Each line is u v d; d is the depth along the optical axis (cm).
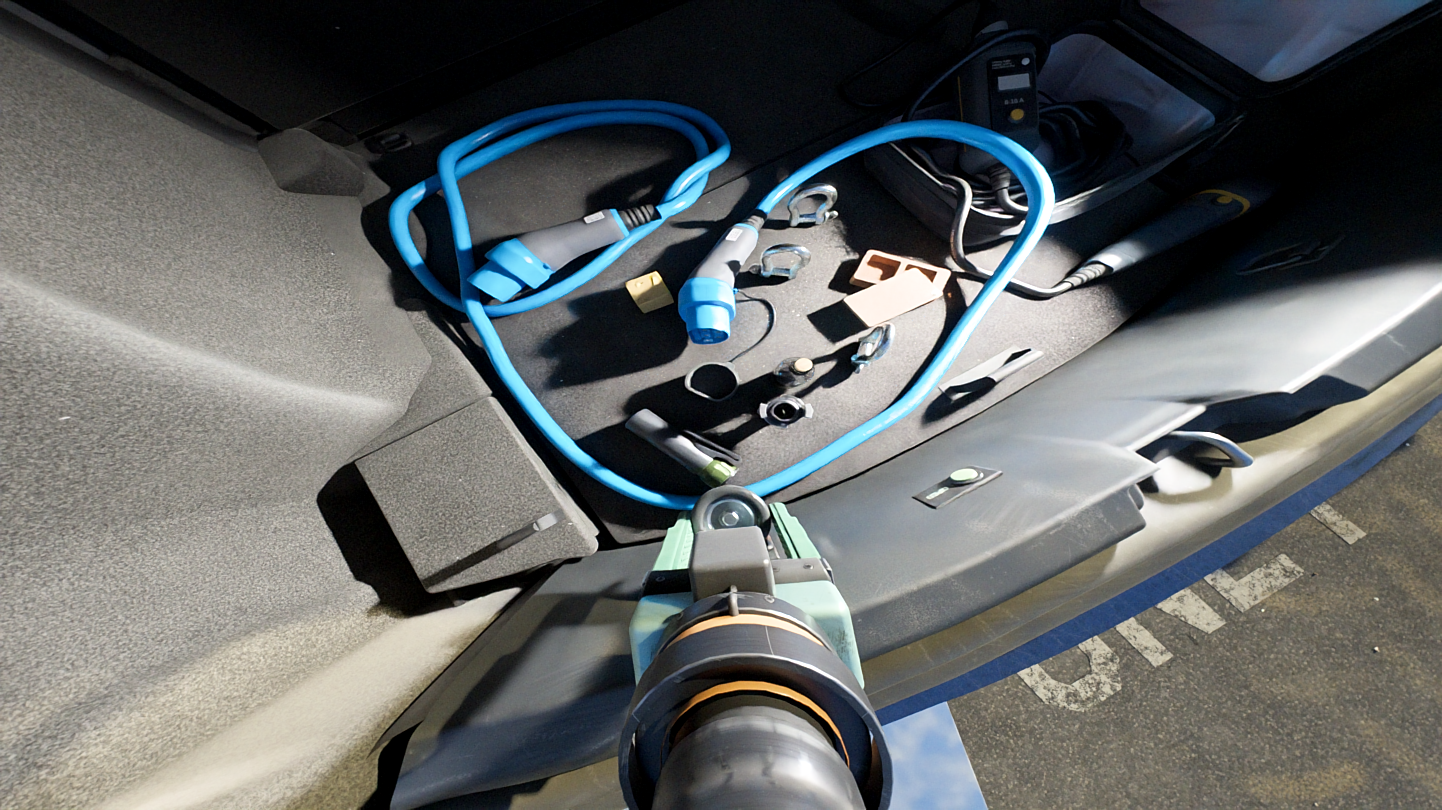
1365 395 21.0
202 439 27.5
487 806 18.0
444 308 45.3
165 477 27.4
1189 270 41.9
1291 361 22.8
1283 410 22.5
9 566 22.3
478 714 17.9
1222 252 40.2
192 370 25.5
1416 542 75.8
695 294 36.2
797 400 35.4
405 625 34.6
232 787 15.7
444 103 56.0
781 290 43.4
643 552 35.3
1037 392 37.5
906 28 51.7
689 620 10.8
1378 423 22.9
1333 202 34.2
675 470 38.7
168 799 16.4
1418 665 70.6
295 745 19.0
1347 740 68.3
